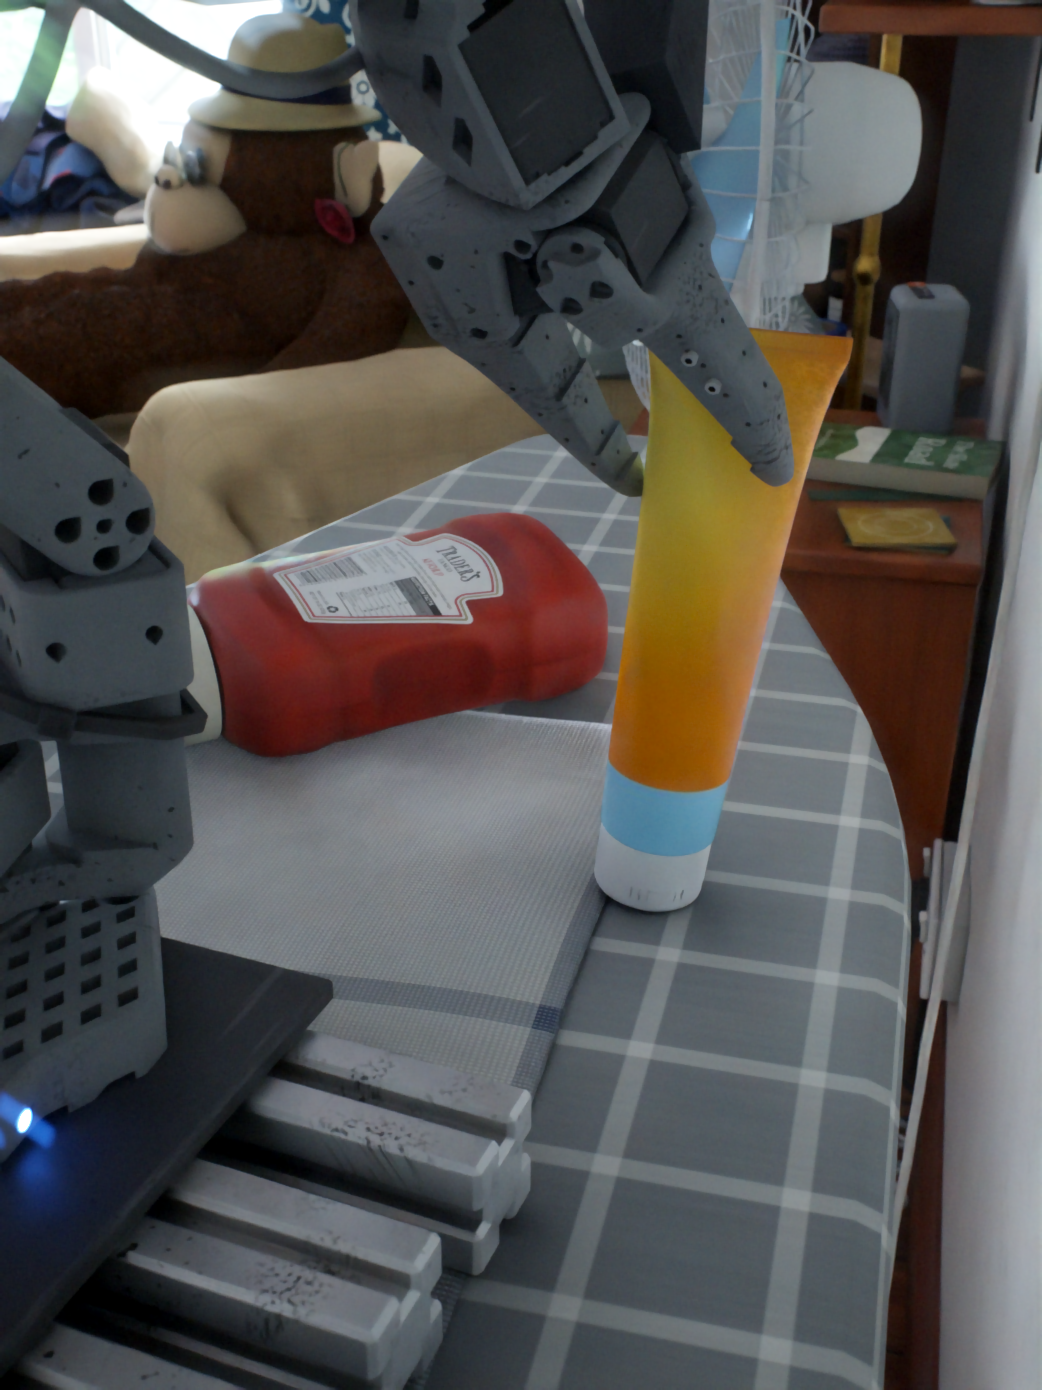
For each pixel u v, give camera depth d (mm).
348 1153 360
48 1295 310
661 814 475
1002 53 2897
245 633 553
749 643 456
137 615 355
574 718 611
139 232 2784
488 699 591
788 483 437
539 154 349
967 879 1522
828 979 466
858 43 2680
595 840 528
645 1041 440
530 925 484
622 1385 341
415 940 477
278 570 592
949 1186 1358
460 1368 344
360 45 376
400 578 589
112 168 3371
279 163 2341
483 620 576
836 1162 400
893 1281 1542
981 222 3019
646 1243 375
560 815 542
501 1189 364
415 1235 332
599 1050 437
